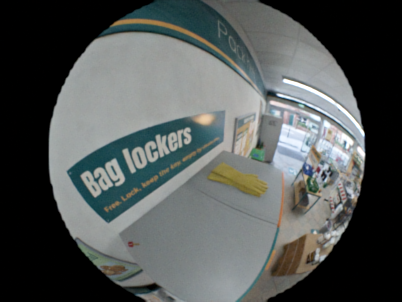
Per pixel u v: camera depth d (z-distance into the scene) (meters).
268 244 0.183
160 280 0.076
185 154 0.411
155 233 0.231
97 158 0.134
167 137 0.311
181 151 0.386
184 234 0.245
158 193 0.340
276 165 3.490
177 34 0.149
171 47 0.180
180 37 0.164
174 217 0.299
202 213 0.322
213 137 0.568
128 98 0.168
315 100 1.963
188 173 0.472
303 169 1.906
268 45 0.600
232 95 0.634
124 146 0.197
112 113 0.147
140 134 0.229
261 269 0.109
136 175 0.245
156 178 0.314
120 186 0.201
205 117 0.450
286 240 1.039
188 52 0.237
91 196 0.113
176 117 0.320
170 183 0.385
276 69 1.339
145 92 0.200
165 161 0.332
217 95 0.481
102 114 0.124
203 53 0.289
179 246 0.205
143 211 0.287
